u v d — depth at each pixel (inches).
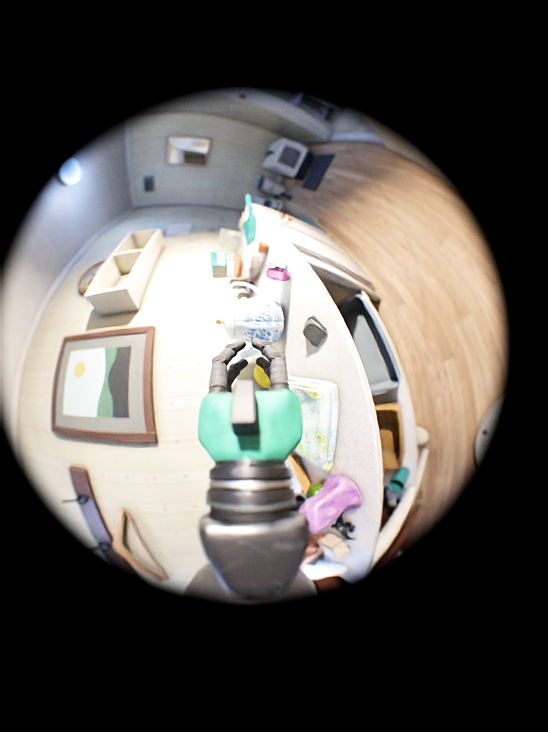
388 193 10.03
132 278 14.41
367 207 16.90
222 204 52.38
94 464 6.80
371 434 5.12
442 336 10.13
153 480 9.38
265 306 12.01
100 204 15.65
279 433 3.02
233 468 2.19
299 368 12.12
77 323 12.75
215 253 24.95
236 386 3.27
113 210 23.51
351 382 6.96
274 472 2.14
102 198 14.84
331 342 8.47
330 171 19.22
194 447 13.16
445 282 7.76
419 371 14.91
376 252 20.34
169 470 10.78
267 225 15.68
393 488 7.03
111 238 23.00
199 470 11.95
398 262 16.13
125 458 9.33
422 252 10.25
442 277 8.07
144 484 8.64
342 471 6.36
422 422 12.25
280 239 13.54
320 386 7.80
